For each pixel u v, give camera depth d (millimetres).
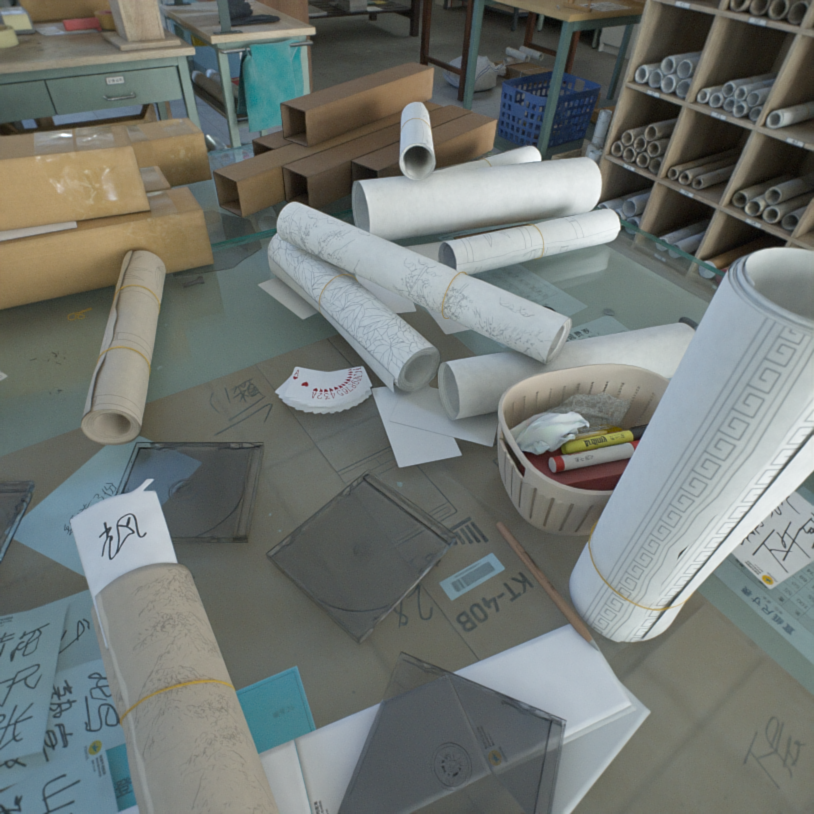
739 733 502
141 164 1059
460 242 889
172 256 874
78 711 484
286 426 747
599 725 451
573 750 438
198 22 2292
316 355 849
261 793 363
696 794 467
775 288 337
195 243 879
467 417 693
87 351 840
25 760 457
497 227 1184
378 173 1056
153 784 354
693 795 467
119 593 435
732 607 595
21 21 2102
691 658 548
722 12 1910
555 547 630
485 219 1000
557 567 612
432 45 5452
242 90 2331
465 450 727
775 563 566
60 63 1932
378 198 917
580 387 639
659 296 931
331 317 769
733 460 330
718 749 492
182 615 432
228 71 2271
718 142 2409
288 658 533
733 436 321
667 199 2453
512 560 616
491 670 478
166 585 446
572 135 3077
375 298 753
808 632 578
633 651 506
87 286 839
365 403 780
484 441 665
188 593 455
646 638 498
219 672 417
